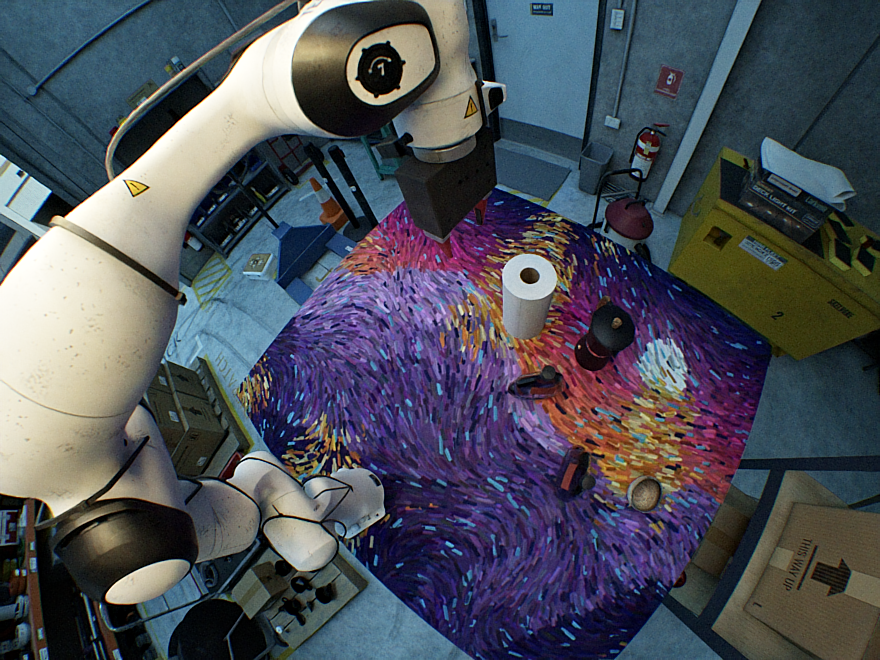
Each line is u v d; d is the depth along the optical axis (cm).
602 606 44.6
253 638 101.8
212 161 16.6
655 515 50.9
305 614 114.5
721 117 98.7
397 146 29.2
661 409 61.4
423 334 86.9
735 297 109.2
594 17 106.2
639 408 63.4
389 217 111.5
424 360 83.5
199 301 271.6
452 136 22.1
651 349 68.3
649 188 181.3
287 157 314.6
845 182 40.4
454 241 98.7
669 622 80.0
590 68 139.8
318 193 220.7
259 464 42.0
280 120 15.2
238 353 221.3
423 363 83.2
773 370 114.4
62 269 6.9
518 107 211.7
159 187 13.6
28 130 81.7
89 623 95.2
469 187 30.8
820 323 71.3
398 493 69.6
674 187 154.5
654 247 172.6
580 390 69.7
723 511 52.6
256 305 238.6
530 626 46.8
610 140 173.2
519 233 94.1
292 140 304.6
